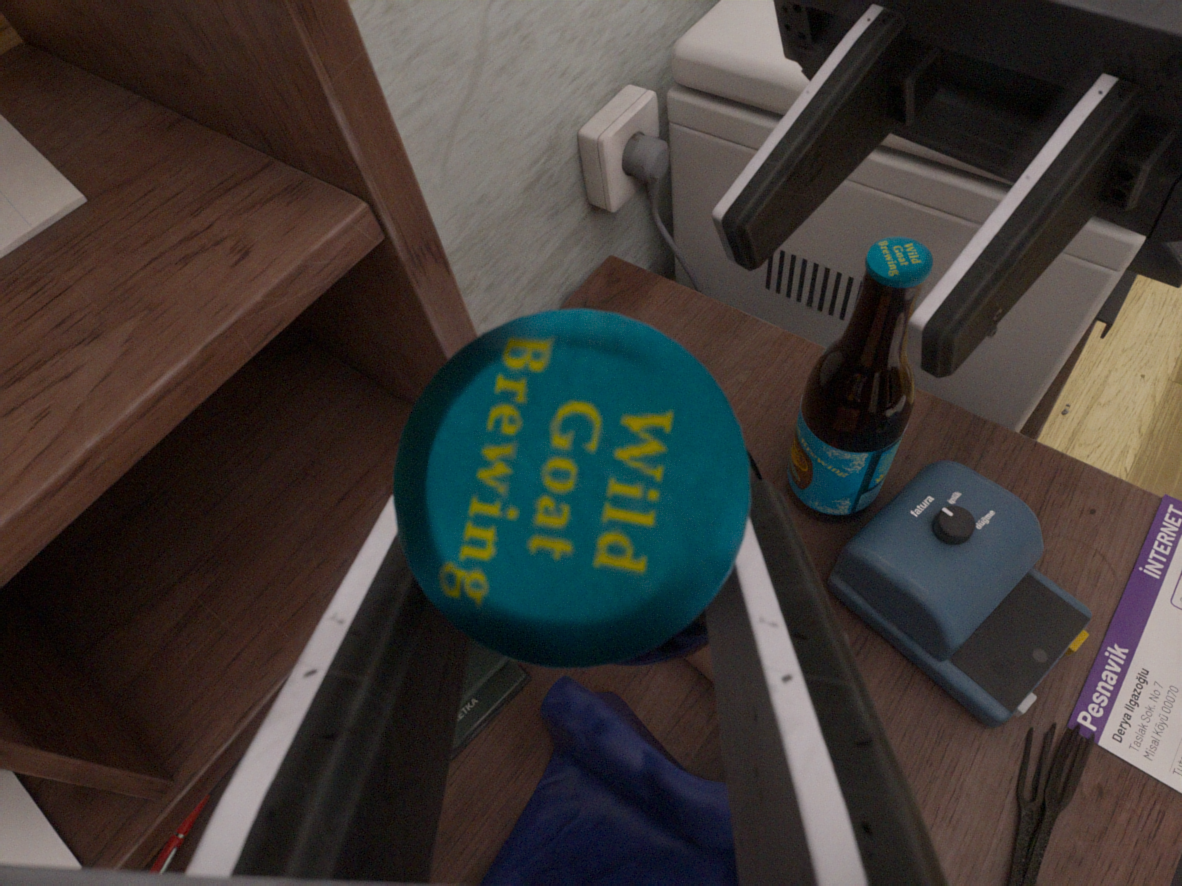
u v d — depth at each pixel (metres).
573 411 0.067
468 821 0.504
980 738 0.484
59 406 0.177
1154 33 0.125
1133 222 0.163
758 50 0.597
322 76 0.170
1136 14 0.126
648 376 0.066
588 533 0.065
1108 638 0.503
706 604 0.065
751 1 0.639
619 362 0.067
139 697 0.278
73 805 0.259
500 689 0.536
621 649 0.065
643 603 0.064
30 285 0.205
